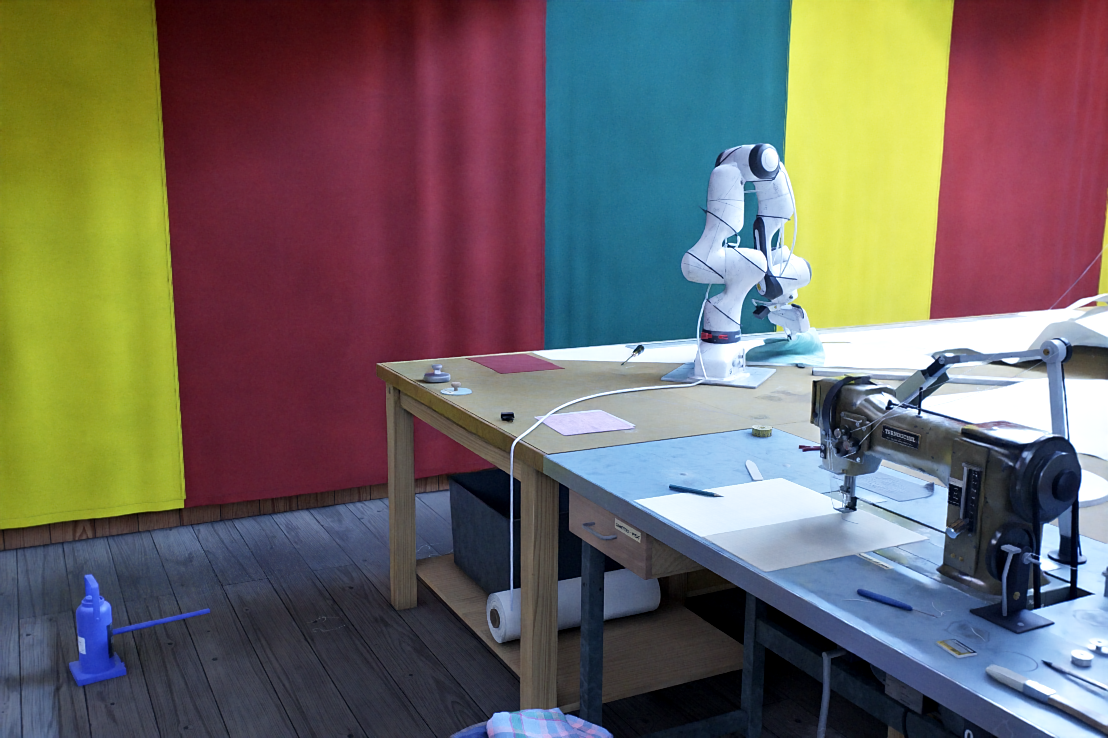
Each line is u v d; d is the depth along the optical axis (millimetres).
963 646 1442
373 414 4567
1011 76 5876
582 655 2454
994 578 1558
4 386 3893
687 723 2833
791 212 3308
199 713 2867
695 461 2347
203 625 3411
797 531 1897
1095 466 2330
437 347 4648
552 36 4618
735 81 5085
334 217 4323
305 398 4403
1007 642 1464
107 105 3883
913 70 5577
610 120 4819
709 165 5098
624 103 4833
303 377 4384
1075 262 6407
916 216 5759
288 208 4241
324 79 4212
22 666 3126
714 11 4961
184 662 3158
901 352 3726
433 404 3013
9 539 4053
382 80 4331
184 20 3949
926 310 5914
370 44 4278
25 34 3727
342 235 4349
